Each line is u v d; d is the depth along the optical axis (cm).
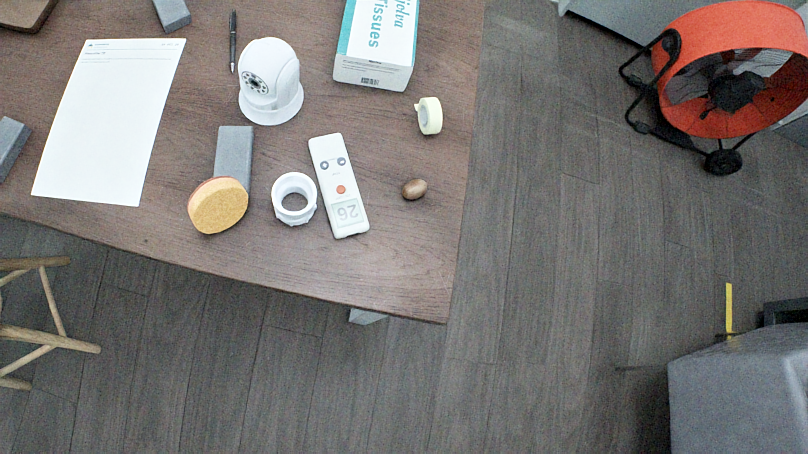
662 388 145.4
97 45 61.3
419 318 60.4
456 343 135.3
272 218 60.1
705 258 166.5
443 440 126.3
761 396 79.9
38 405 102.5
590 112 172.0
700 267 164.4
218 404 116.6
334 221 59.8
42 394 103.7
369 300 59.7
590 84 176.8
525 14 180.6
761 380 80.3
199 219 52.7
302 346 126.3
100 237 54.1
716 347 110.9
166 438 110.1
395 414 126.0
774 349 83.1
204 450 111.7
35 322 108.9
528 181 156.0
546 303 144.8
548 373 138.4
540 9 184.0
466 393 131.6
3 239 112.5
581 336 144.2
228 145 59.0
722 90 134.6
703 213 173.1
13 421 99.5
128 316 117.4
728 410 88.3
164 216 57.0
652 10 162.7
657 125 175.2
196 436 112.4
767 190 192.0
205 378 117.9
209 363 119.3
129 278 120.4
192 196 51.8
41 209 52.8
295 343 126.1
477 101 161.0
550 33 180.5
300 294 58.2
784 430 74.7
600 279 151.6
